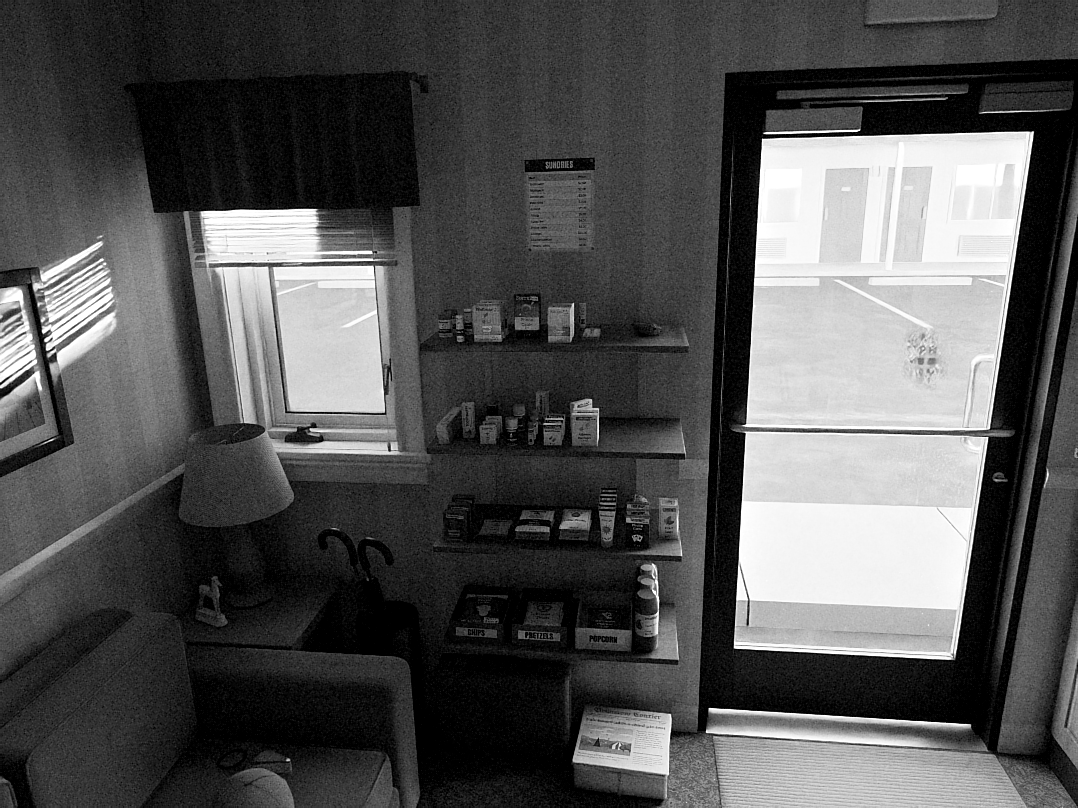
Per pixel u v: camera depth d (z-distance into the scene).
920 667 2.611
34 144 1.834
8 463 1.741
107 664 1.731
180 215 2.377
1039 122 2.110
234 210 2.292
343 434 2.612
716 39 2.056
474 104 2.179
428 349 2.055
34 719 1.555
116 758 1.712
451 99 2.183
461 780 2.466
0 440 1.732
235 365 2.496
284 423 2.683
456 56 2.149
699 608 2.534
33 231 1.835
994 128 2.128
